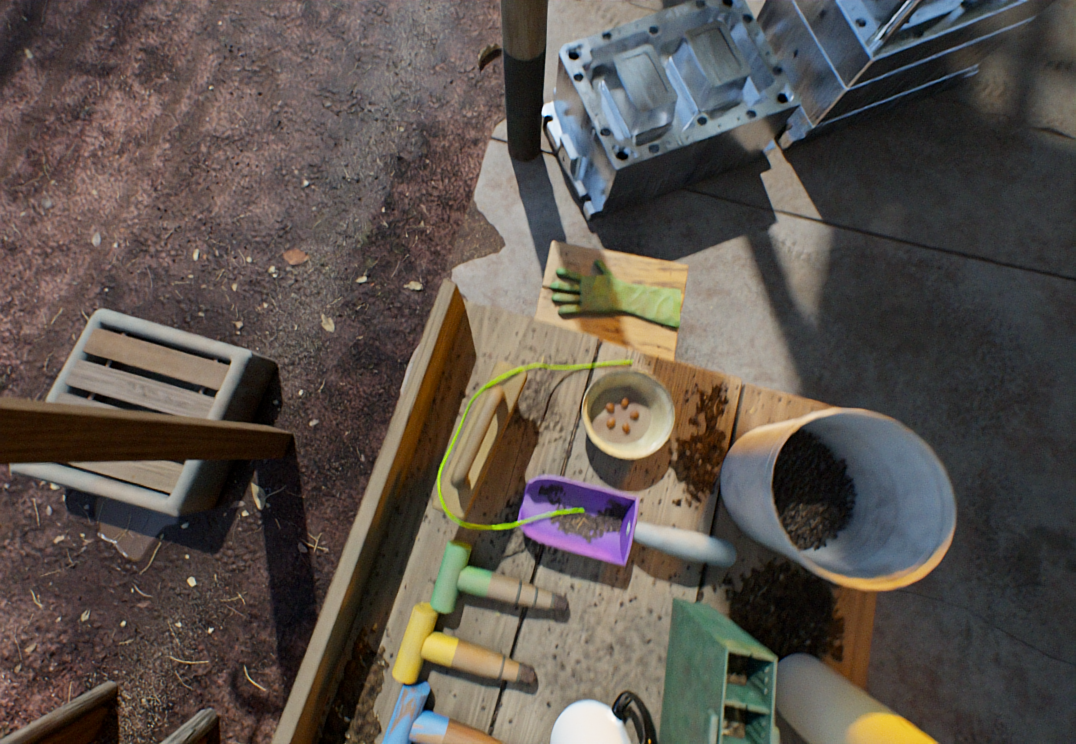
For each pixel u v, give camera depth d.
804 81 1.161
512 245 1.205
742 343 1.150
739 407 0.496
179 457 0.765
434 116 1.276
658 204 1.225
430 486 0.476
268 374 1.112
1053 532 1.063
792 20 1.135
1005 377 1.134
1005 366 1.139
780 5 1.152
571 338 0.508
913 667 1.008
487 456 0.416
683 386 0.498
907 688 1.000
